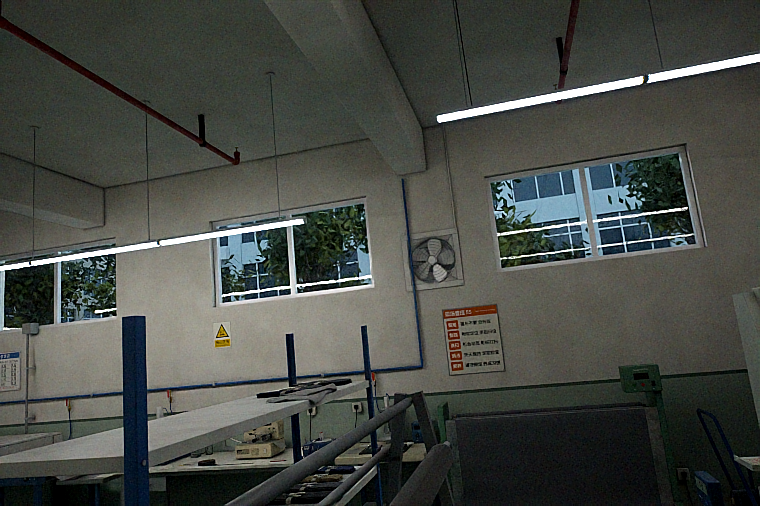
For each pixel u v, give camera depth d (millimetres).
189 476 5139
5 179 5044
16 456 1315
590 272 4847
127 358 1185
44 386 6102
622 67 4549
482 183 5202
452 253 5213
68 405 5989
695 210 4772
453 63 4210
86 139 4930
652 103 4922
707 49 4382
